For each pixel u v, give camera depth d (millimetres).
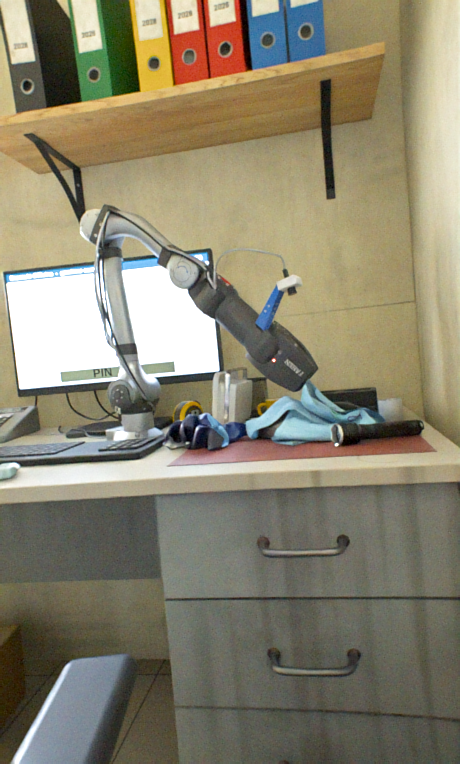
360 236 1400
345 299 1418
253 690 743
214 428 912
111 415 1482
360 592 707
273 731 744
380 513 697
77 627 1628
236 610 741
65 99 1322
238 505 729
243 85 1140
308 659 728
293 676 733
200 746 763
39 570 1509
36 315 1315
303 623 726
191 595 749
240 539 732
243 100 1206
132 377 1022
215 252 1470
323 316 1431
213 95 1171
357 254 1404
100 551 1474
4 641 1403
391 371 1411
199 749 763
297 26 1108
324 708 727
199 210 1470
